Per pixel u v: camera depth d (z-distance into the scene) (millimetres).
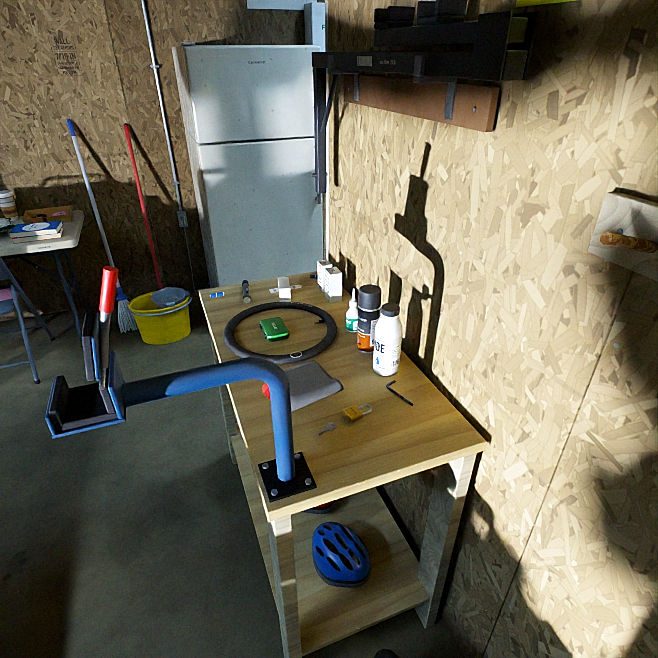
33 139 2710
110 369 670
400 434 1042
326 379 1210
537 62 726
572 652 925
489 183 884
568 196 721
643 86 583
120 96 2760
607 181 654
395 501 1686
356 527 1592
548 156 742
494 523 1099
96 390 707
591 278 711
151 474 2021
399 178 1201
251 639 1451
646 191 605
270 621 1497
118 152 2904
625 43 593
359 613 1348
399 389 1181
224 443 2179
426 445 1013
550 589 951
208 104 2311
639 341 656
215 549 1714
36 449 2152
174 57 2648
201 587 1593
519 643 1099
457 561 1317
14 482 1987
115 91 2738
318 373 1233
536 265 812
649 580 720
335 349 1342
